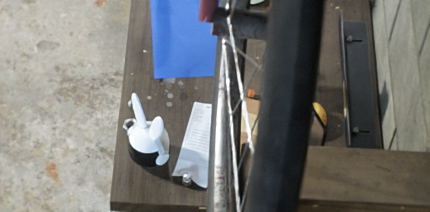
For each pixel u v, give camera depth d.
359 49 2.143
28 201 2.818
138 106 1.861
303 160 0.738
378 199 1.204
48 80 3.077
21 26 3.203
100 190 2.848
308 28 0.706
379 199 1.204
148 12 2.190
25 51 3.142
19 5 3.257
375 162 1.236
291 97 0.711
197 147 1.974
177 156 1.967
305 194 1.205
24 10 3.244
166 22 2.173
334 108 2.051
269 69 0.717
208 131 1.998
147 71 2.091
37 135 2.953
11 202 2.814
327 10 2.212
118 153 1.966
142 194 1.912
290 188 0.740
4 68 3.099
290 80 0.709
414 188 1.216
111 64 3.123
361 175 1.224
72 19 3.229
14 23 3.210
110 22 3.227
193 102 2.047
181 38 2.147
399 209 1.211
